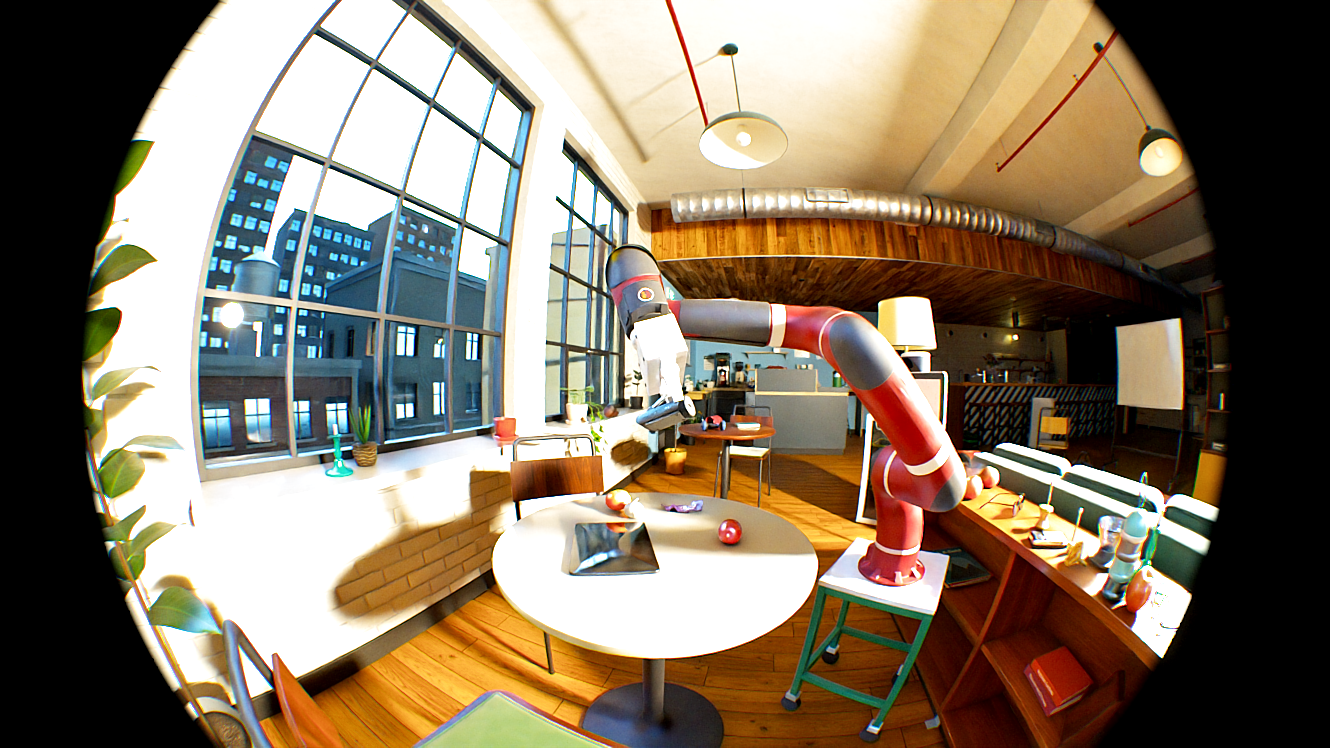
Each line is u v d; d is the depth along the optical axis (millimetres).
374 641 790
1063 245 1931
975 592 712
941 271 3497
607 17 1353
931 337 1601
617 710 813
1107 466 1772
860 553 896
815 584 1591
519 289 1859
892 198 2570
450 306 1485
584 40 1537
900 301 1661
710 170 3249
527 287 1930
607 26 1430
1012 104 988
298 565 603
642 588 554
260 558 471
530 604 477
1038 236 2059
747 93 2048
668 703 852
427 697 694
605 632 426
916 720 546
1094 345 4391
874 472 747
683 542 746
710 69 1829
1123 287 1946
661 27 1453
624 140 2751
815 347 629
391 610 929
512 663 999
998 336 6288
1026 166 1691
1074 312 3512
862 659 950
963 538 1038
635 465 3819
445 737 318
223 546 347
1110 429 3075
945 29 863
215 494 342
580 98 2139
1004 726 271
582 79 1924
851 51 1394
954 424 4461
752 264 4211
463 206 1484
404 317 1216
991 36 683
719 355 6821
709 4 1240
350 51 585
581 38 1516
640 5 1266
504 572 564
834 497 2964
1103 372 4238
